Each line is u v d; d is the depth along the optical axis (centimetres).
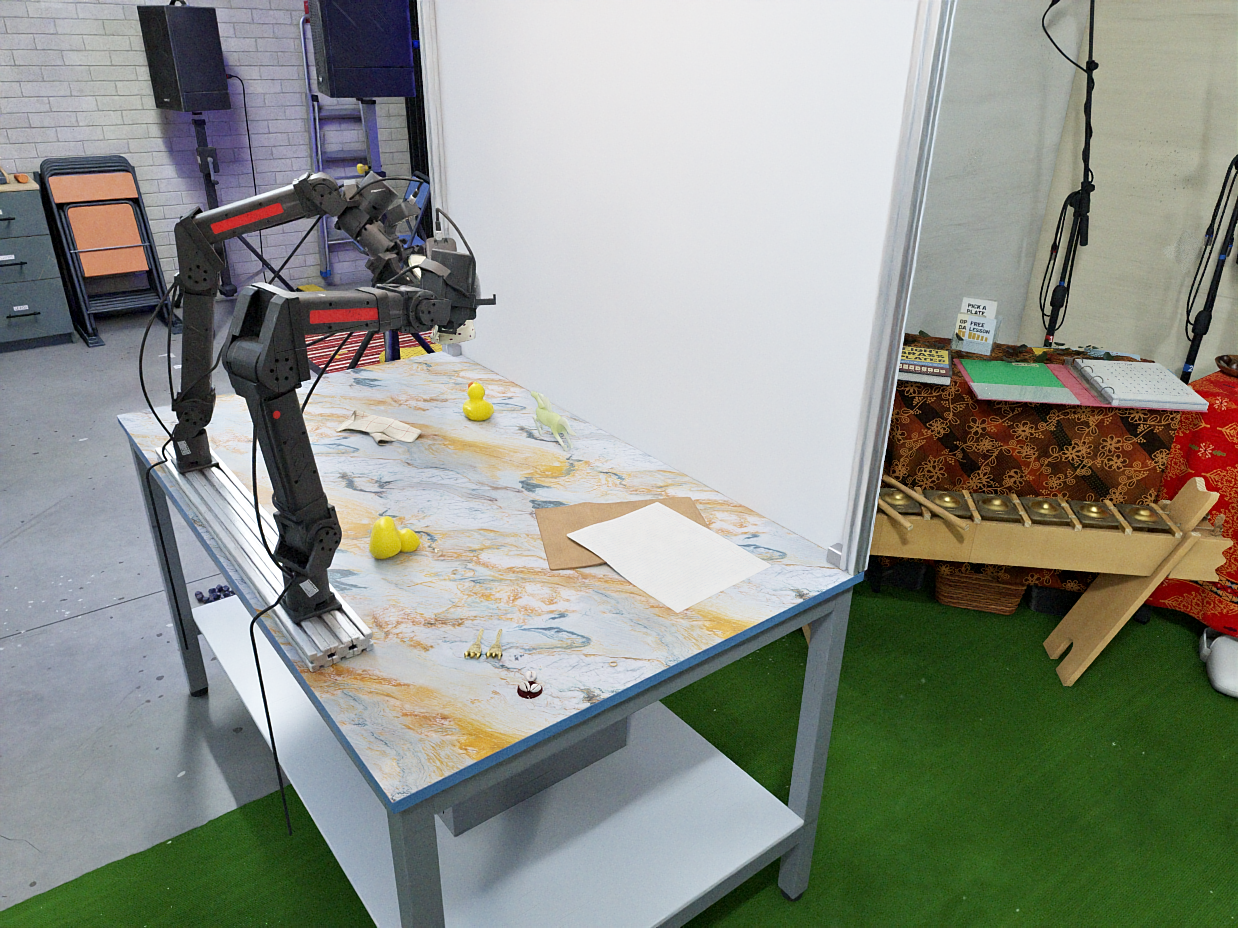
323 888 181.1
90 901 177.5
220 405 208.2
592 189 180.3
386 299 124.4
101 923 173.2
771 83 138.4
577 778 178.1
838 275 137.6
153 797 202.1
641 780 178.0
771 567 149.0
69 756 213.0
